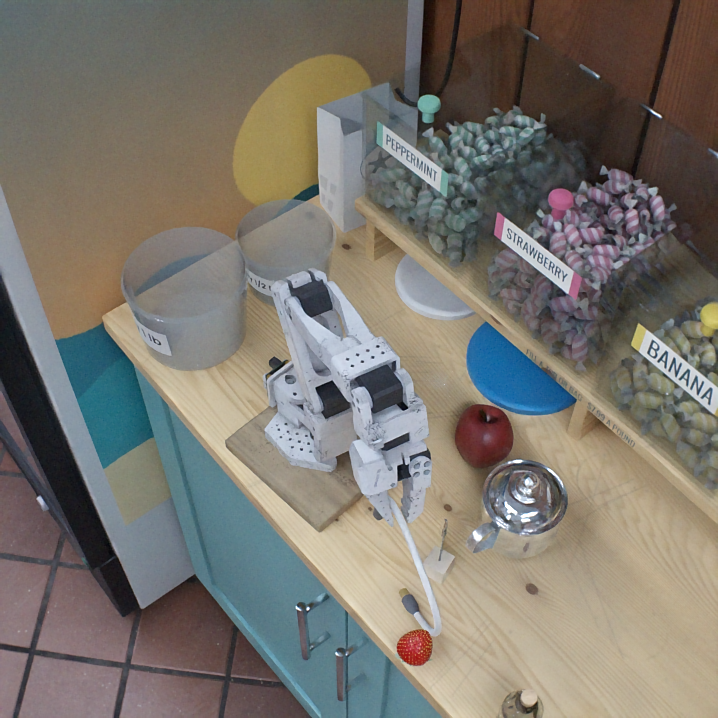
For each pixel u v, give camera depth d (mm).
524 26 1226
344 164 1250
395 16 1288
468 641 985
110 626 1928
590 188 1150
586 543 1053
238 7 1103
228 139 1236
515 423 1152
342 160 1255
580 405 1088
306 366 971
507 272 1092
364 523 1071
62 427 1387
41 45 962
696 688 945
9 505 2100
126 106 1091
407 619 1001
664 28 1043
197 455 1366
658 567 1032
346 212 1320
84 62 1012
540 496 982
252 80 1196
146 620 1938
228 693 1845
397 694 1183
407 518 936
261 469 1096
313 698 1647
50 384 1306
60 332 1255
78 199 1133
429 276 1286
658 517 1071
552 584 1023
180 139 1181
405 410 859
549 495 985
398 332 1238
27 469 1759
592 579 1026
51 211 1116
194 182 1245
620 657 970
